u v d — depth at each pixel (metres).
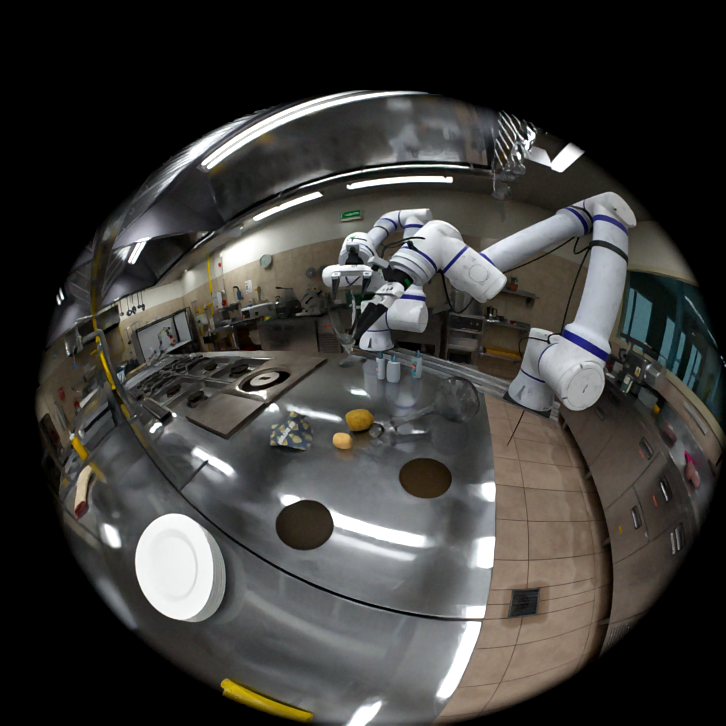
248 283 3.113
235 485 0.421
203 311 3.764
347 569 0.285
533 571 0.750
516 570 0.790
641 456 0.588
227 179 0.386
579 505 1.048
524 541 0.944
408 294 0.890
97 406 0.541
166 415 0.658
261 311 3.040
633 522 0.461
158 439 0.525
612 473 0.852
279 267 2.800
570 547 0.795
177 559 0.192
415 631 0.181
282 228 2.302
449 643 0.151
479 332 2.136
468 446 0.541
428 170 0.510
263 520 0.354
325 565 0.289
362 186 1.411
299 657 0.119
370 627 0.190
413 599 0.235
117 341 2.121
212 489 0.400
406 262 0.347
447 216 1.756
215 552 0.242
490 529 0.336
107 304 0.729
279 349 3.010
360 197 1.799
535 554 0.844
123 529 0.191
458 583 0.252
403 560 0.300
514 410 2.169
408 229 0.736
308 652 0.133
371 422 0.576
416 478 0.450
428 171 0.521
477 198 1.423
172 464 0.438
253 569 0.258
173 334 3.351
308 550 0.311
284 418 0.657
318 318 2.528
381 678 0.094
